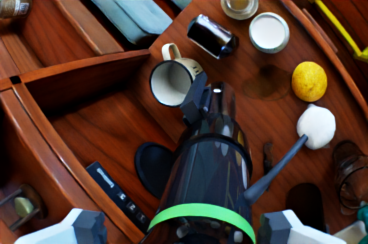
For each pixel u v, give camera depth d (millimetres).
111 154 427
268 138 496
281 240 87
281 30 327
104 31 514
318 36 366
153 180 458
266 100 471
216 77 497
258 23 337
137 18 532
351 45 926
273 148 498
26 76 253
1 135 277
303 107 446
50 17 542
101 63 380
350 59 1051
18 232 331
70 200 212
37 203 272
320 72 386
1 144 285
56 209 272
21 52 569
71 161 238
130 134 494
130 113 535
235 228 118
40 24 563
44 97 316
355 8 942
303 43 407
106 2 532
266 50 396
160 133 567
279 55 434
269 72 451
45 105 339
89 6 607
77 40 531
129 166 440
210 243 93
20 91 236
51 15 539
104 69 410
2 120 262
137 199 405
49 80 291
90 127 429
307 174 484
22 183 292
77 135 397
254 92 477
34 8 556
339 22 1012
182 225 114
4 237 149
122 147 457
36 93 289
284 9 399
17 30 598
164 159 518
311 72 389
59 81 316
